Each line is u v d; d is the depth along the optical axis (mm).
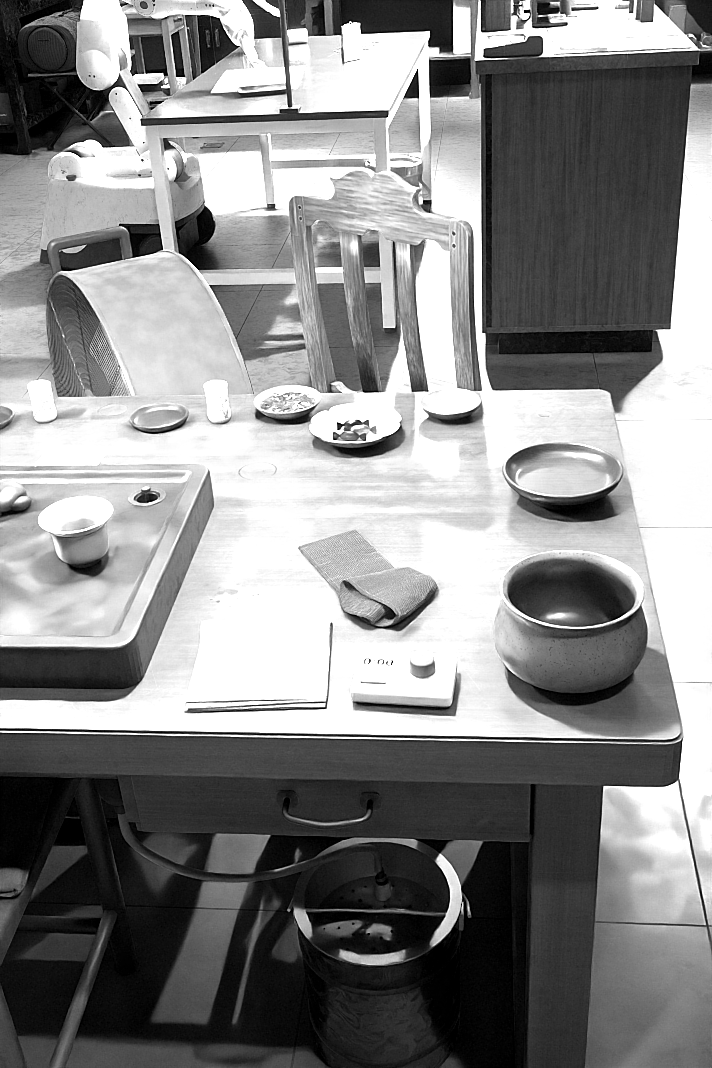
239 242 5031
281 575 1346
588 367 3642
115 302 2206
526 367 3670
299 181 5897
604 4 4181
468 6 7292
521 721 1100
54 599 1256
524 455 1510
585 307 3646
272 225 5230
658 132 3360
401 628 1242
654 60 3254
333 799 1180
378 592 1270
